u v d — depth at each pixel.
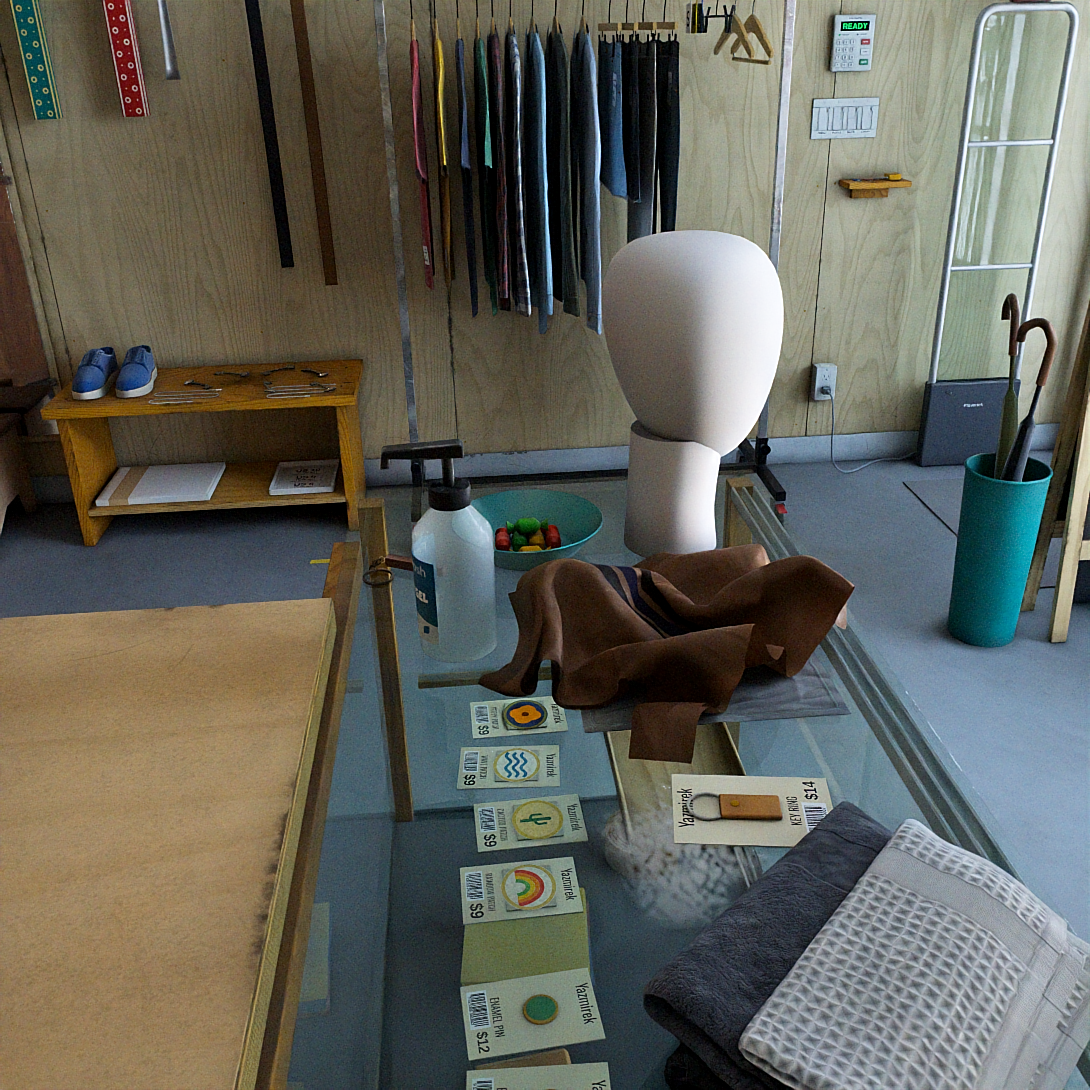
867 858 0.627
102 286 3.387
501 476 3.442
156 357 3.496
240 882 0.680
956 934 0.563
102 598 3.036
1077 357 2.516
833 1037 0.506
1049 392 3.834
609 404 3.704
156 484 3.424
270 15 3.110
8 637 0.964
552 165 3.050
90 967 0.621
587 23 3.194
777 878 0.610
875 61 3.311
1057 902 1.920
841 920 0.571
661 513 1.034
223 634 0.961
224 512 3.562
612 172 2.929
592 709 0.824
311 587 3.068
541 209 2.845
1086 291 3.687
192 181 3.280
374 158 3.299
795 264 3.556
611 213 3.433
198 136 3.228
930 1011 0.523
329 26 3.136
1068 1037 0.546
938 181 3.483
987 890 0.592
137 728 0.833
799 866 0.620
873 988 0.531
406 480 3.743
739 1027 0.516
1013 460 2.478
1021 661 2.638
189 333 3.473
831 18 3.248
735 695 0.837
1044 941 0.578
